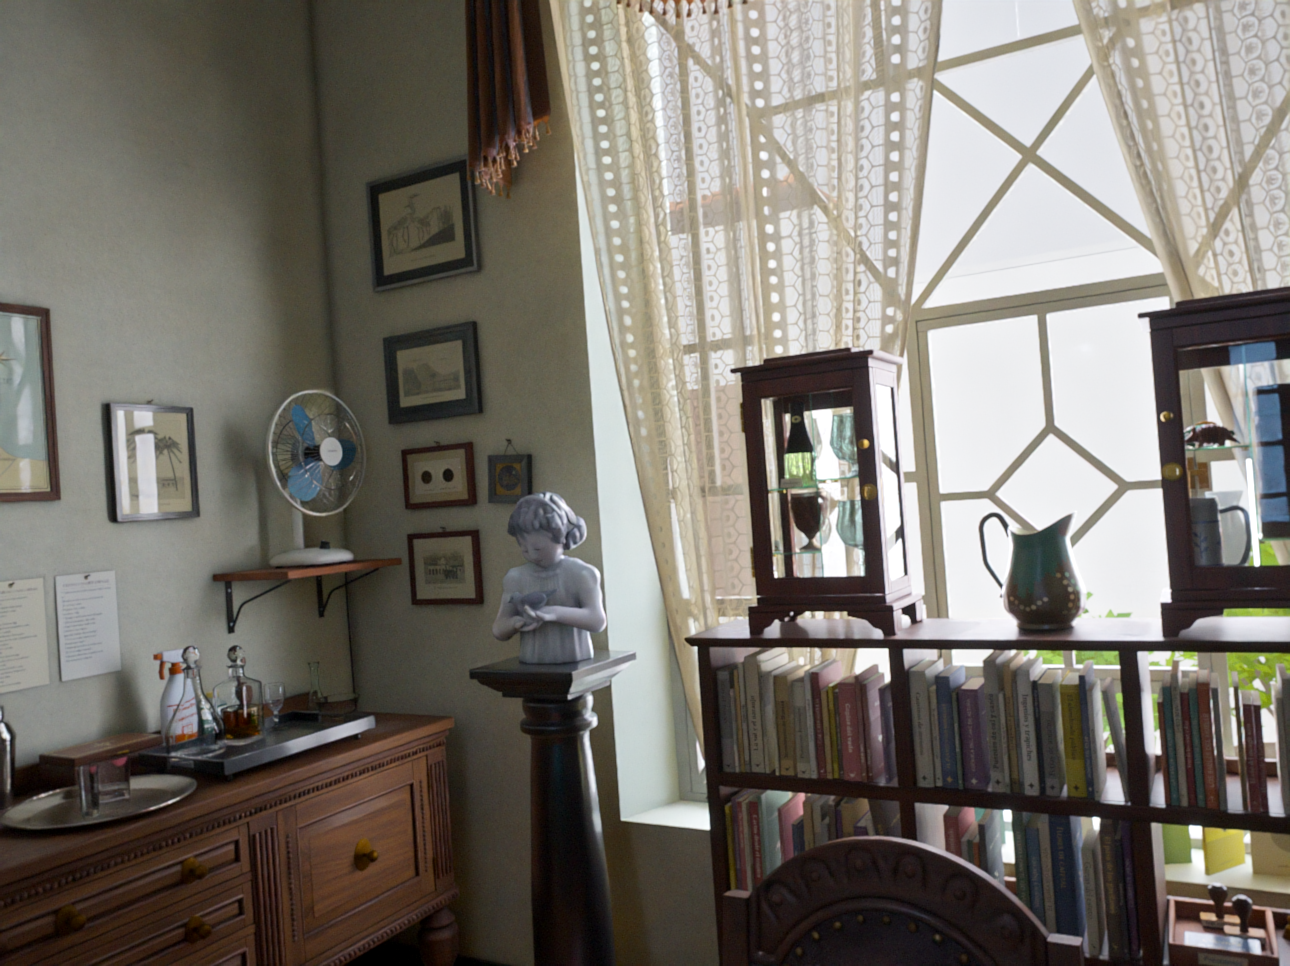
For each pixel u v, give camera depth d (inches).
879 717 77.89
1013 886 78.83
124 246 103.88
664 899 105.99
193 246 111.06
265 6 122.20
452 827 119.81
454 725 119.35
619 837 108.53
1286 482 64.90
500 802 116.26
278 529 118.46
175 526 106.75
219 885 84.85
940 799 72.29
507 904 116.06
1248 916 67.57
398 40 121.46
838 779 76.69
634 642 110.96
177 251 109.26
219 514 111.57
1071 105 92.58
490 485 114.87
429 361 119.35
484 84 105.20
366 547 125.65
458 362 117.23
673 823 105.75
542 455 112.43
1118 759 67.25
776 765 79.05
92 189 101.28
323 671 122.88
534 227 112.34
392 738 102.41
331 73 126.94
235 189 116.48
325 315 127.16
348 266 126.19
